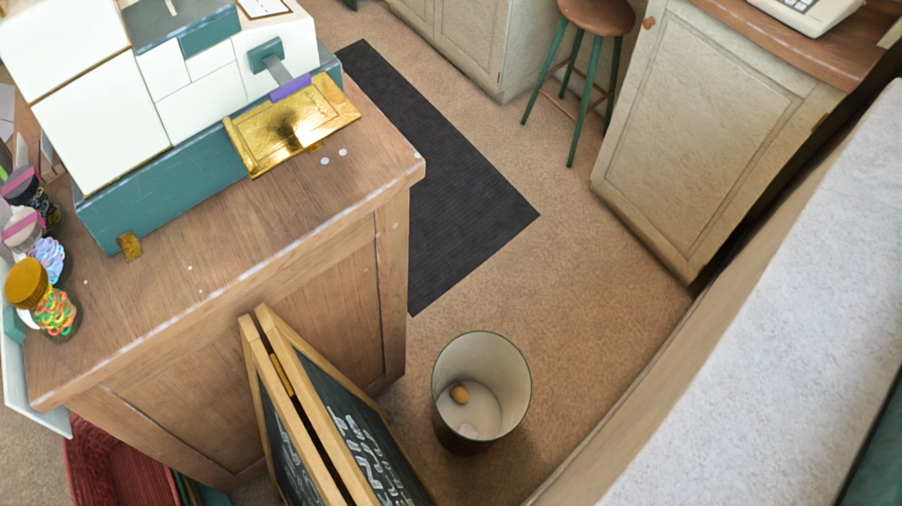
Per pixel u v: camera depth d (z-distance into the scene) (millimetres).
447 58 2316
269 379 570
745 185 1068
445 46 2197
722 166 1121
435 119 2059
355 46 2430
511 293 1537
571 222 1681
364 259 795
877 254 481
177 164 611
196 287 594
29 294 478
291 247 625
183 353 642
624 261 1553
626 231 1627
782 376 410
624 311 1438
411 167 689
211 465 942
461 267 1611
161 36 513
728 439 382
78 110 491
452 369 1280
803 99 867
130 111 536
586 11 1506
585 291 1505
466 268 1609
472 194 1796
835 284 464
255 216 657
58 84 459
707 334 733
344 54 2396
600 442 925
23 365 541
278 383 568
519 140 1951
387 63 2325
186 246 634
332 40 2487
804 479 353
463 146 1949
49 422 537
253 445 1016
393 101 2150
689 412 405
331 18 2620
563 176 1815
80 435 1051
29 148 760
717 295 1000
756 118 980
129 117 539
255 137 600
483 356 1241
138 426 685
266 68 588
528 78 2082
